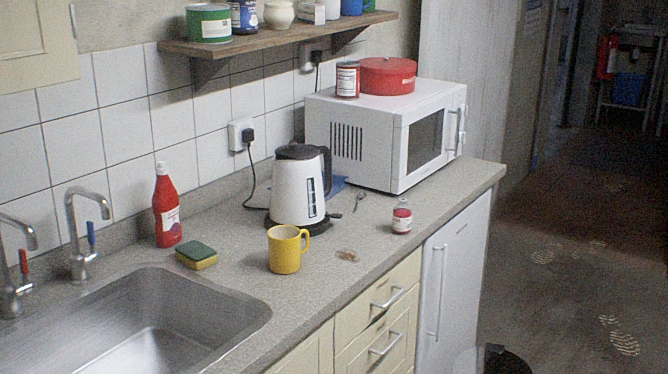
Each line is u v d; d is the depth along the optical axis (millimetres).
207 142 1880
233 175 1992
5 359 1339
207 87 1831
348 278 1562
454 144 2279
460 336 2358
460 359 2158
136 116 1647
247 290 1506
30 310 1419
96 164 1578
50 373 1434
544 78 4327
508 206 4208
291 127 2200
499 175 2262
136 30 1598
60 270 1548
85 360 1507
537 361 2730
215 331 1545
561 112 5794
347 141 2044
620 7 5914
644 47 5906
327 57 2284
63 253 1545
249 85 1976
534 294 3220
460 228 2109
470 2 2848
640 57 5951
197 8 1582
